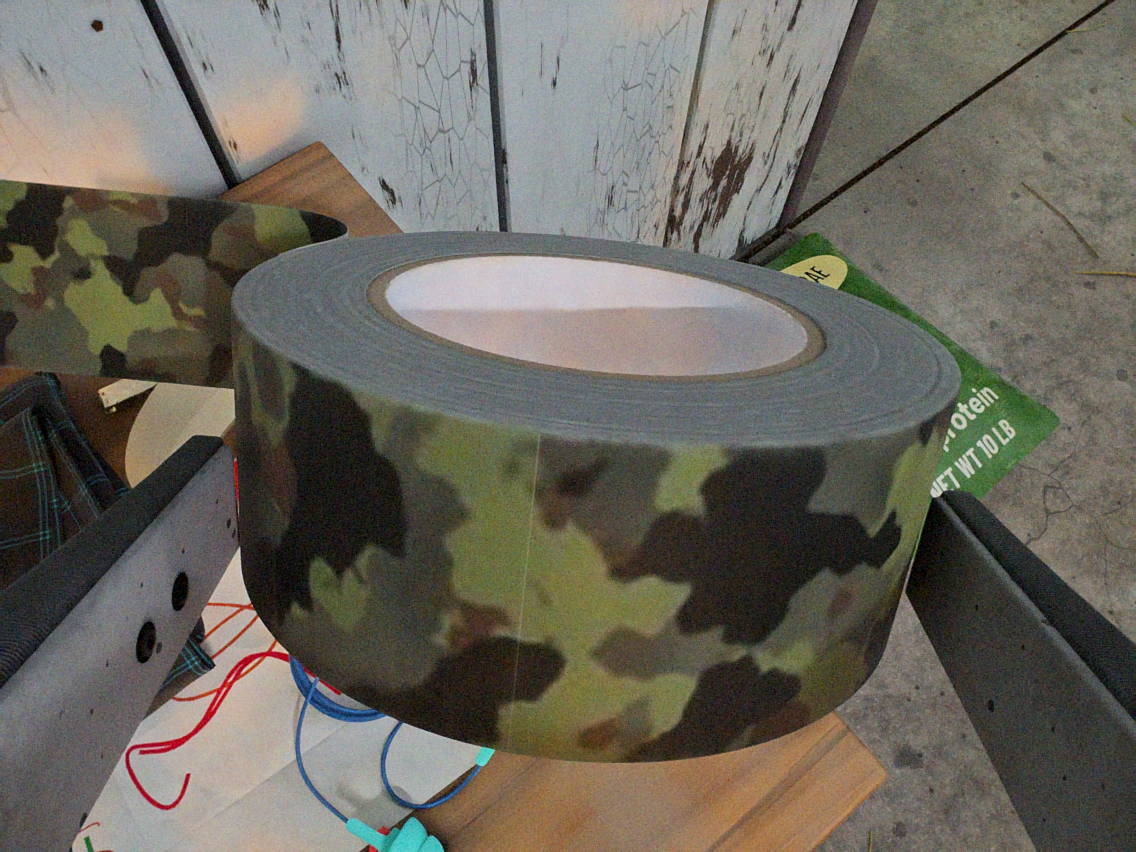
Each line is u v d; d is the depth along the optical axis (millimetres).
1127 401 1223
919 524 91
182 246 143
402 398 71
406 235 130
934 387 88
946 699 1048
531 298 128
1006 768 82
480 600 75
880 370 91
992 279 1309
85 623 70
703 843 416
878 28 1537
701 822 420
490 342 128
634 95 833
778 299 116
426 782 426
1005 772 82
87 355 150
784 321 110
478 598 74
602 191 924
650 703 78
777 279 127
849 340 100
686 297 125
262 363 81
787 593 77
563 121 791
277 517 85
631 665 76
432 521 73
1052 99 1468
